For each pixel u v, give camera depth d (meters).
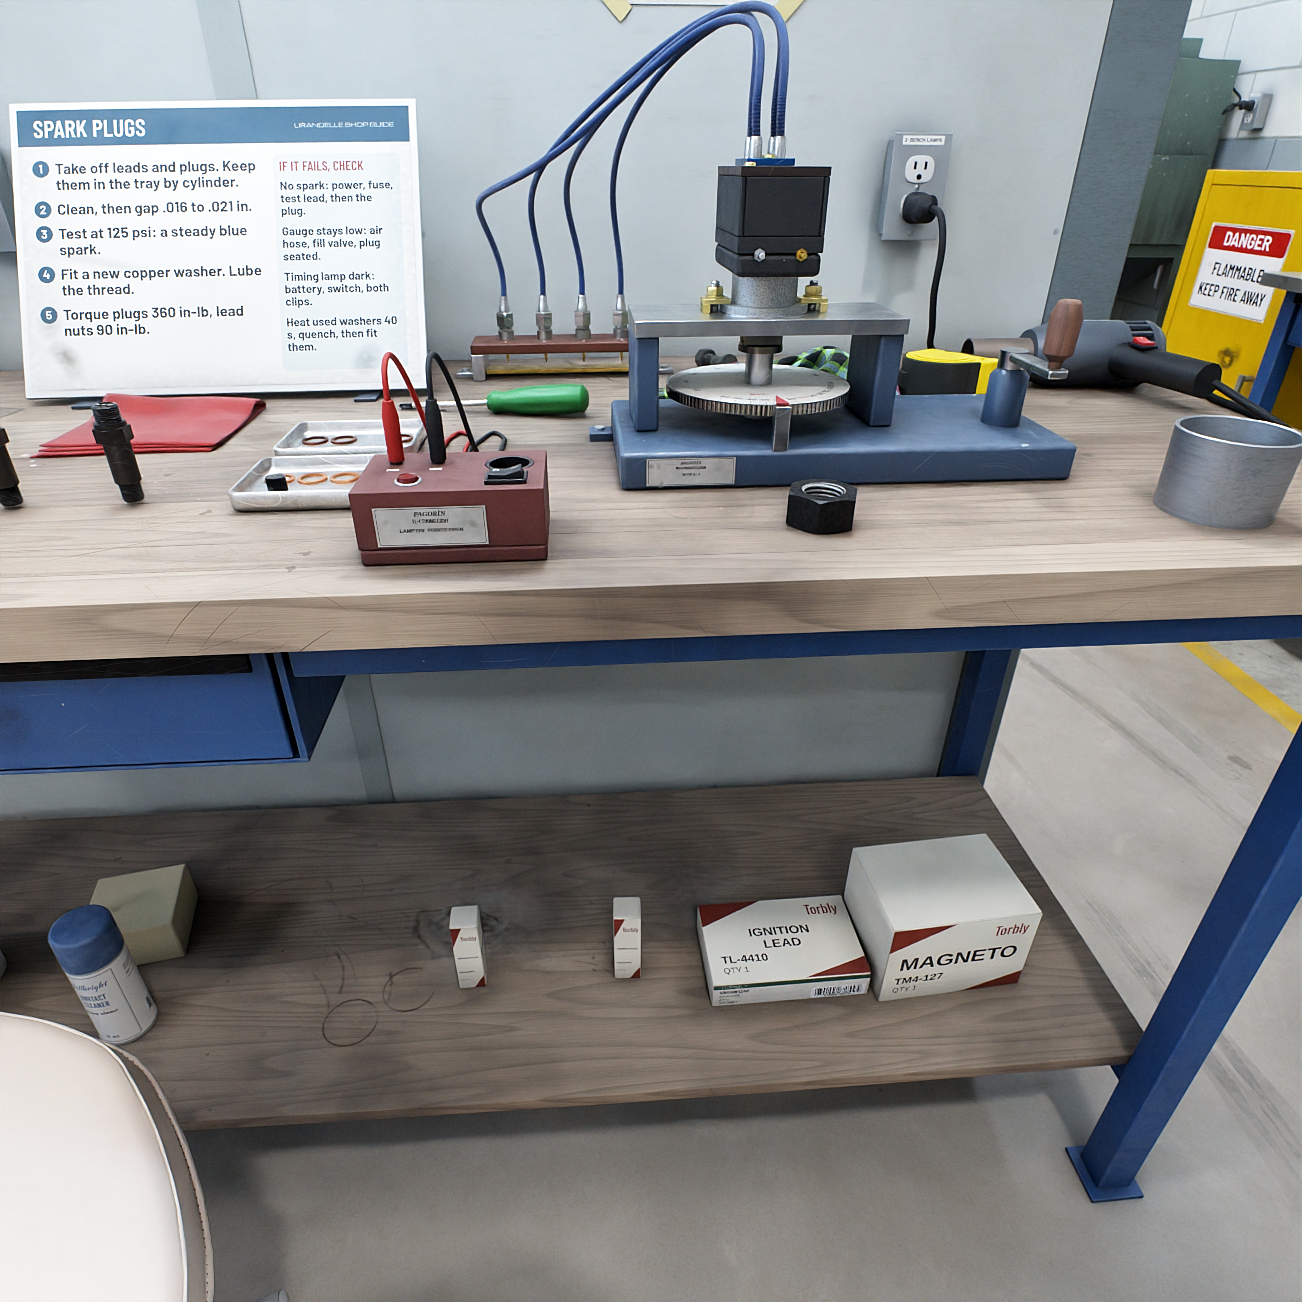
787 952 1.055
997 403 0.700
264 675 0.580
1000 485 0.669
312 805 1.465
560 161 0.989
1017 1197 1.042
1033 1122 1.125
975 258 1.078
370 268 0.908
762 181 0.597
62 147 0.880
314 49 0.915
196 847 1.275
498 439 0.780
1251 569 0.537
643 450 0.649
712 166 1.003
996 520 0.603
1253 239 2.369
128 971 0.961
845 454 0.653
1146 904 1.457
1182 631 0.619
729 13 0.659
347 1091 0.938
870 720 1.456
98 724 0.591
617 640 0.588
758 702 1.419
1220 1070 1.187
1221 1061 1.199
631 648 0.592
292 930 1.137
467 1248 0.995
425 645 0.522
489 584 0.513
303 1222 1.019
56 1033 0.595
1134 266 3.253
